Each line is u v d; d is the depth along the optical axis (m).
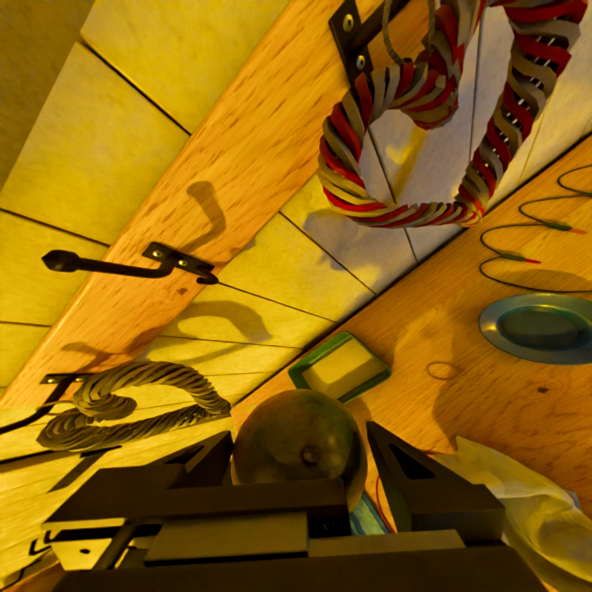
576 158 0.287
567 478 0.190
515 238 0.290
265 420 0.109
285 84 0.105
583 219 0.257
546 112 0.228
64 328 0.148
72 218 0.118
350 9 0.094
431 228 0.301
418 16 0.108
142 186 0.121
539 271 0.261
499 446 0.221
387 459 0.086
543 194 0.292
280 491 0.058
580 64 0.199
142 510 0.056
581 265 0.241
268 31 0.093
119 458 0.398
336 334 0.359
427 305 0.322
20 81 0.078
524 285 0.264
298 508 0.054
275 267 0.219
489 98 0.182
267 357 0.379
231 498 0.058
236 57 0.101
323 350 0.383
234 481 0.097
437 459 0.225
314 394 0.128
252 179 0.130
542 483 0.170
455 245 0.334
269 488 0.060
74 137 0.097
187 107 0.106
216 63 0.100
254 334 0.300
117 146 0.105
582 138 0.303
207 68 0.100
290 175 0.139
